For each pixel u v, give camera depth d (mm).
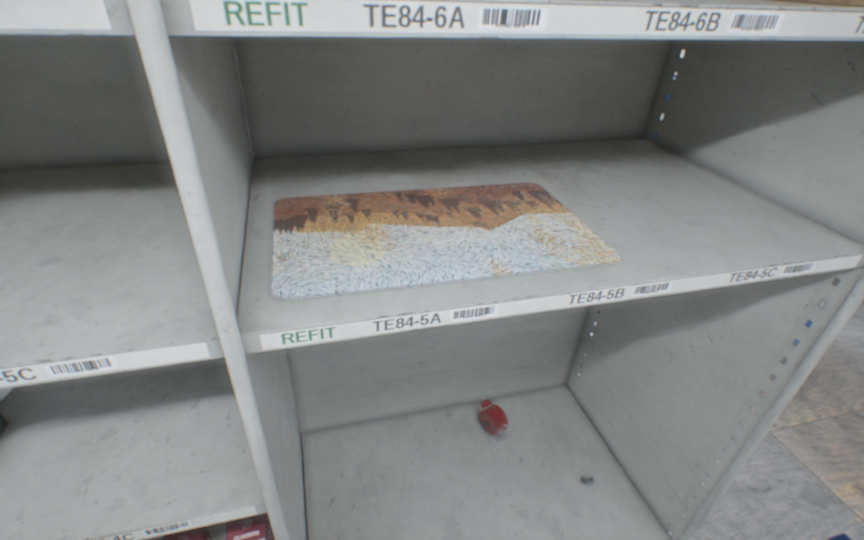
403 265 683
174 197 851
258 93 973
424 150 1118
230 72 812
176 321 563
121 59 881
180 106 383
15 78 857
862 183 787
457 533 1330
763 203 926
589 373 1658
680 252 749
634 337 1400
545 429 1643
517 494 1436
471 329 1521
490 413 1580
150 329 549
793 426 2323
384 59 998
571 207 877
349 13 392
